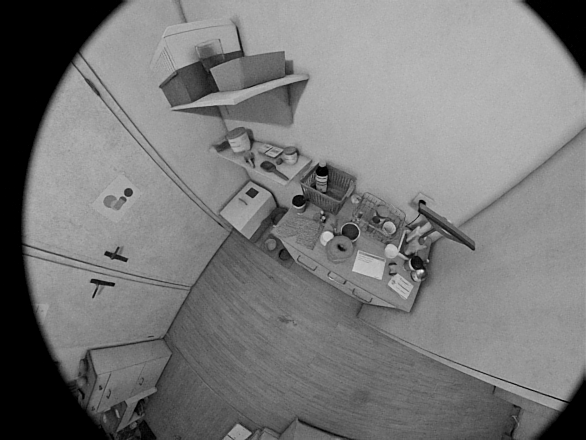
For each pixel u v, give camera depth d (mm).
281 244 1596
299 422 679
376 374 983
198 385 736
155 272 769
